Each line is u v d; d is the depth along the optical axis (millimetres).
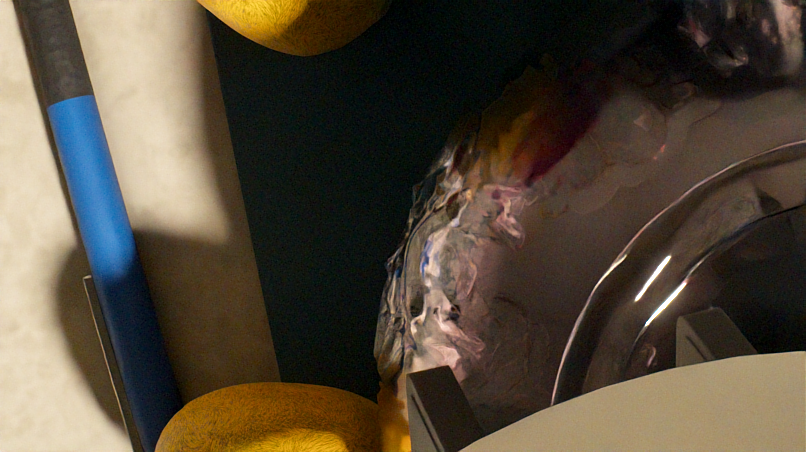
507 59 316
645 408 117
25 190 332
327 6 283
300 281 318
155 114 329
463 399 144
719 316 155
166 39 331
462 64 318
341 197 319
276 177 321
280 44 293
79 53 327
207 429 278
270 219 321
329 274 318
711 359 149
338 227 318
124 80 331
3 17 337
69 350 327
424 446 145
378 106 319
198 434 278
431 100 318
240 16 288
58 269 329
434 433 140
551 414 120
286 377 317
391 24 321
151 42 331
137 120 330
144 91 330
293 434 274
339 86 321
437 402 144
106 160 323
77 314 328
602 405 119
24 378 328
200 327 323
